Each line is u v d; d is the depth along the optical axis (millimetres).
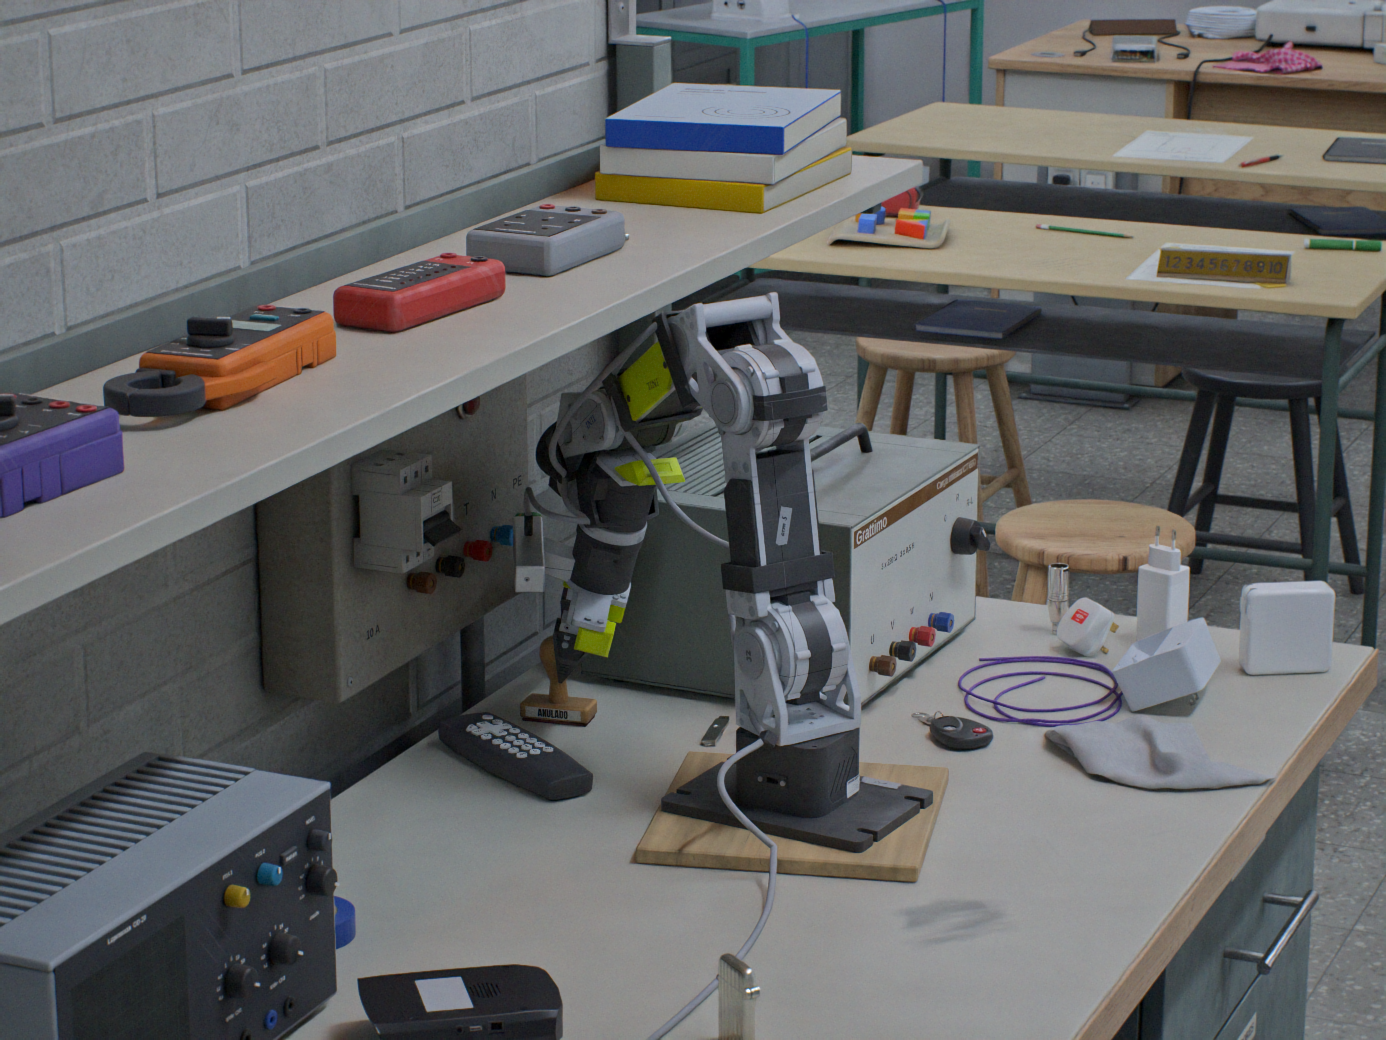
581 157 2945
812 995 2282
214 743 2598
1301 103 7178
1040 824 2591
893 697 2881
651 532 2848
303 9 2594
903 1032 2225
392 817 2607
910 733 2793
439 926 2398
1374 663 3002
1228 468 6811
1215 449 5966
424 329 2395
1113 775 2675
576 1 3039
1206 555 5529
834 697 2582
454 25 2827
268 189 2577
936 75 9320
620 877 2488
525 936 2381
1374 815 4925
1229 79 7085
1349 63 7202
